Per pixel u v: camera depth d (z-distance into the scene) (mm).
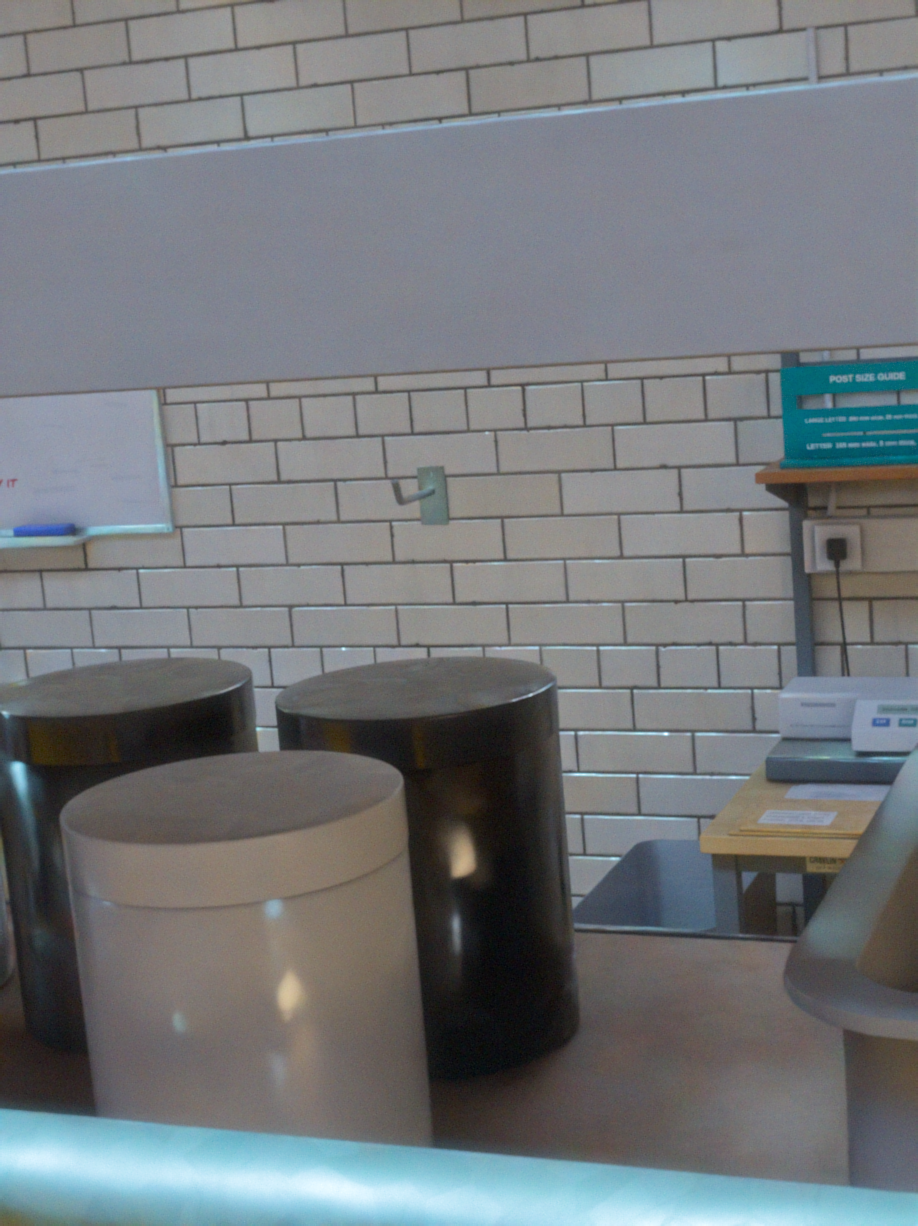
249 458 4282
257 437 4265
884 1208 272
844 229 316
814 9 3697
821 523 3789
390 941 581
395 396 4136
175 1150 310
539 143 331
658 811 4107
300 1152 304
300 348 353
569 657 4111
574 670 4113
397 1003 585
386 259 344
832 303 319
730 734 4021
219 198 353
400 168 340
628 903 3890
